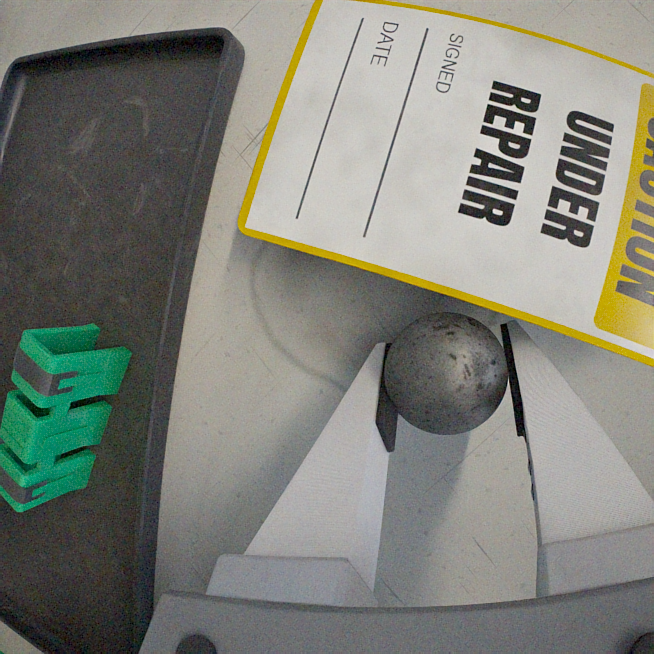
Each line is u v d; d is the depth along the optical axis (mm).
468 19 100
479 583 152
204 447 177
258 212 118
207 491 178
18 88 193
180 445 180
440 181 105
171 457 182
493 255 103
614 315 97
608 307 97
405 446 157
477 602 153
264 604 59
